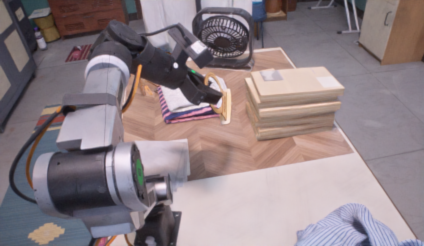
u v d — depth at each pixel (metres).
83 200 0.263
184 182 0.731
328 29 3.160
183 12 1.306
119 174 0.259
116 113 0.309
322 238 0.481
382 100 2.143
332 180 0.707
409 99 2.135
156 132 0.878
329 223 0.579
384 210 0.631
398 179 1.586
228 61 1.131
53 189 0.256
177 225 0.636
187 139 0.847
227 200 0.684
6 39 2.245
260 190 0.700
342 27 3.191
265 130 0.796
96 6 3.190
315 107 0.764
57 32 3.408
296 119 0.795
